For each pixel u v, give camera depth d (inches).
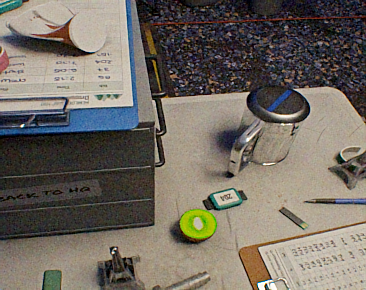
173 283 21.36
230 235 23.61
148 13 94.14
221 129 29.69
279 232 23.96
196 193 25.55
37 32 16.07
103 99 15.16
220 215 24.53
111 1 20.36
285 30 92.70
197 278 20.83
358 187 26.73
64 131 14.03
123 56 17.13
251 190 25.99
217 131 29.52
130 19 19.43
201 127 29.70
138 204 20.85
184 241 23.14
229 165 25.18
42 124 14.02
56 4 17.74
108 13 19.52
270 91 25.02
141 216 22.24
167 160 27.28
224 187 26.02
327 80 80.21
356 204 25.75
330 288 21.45
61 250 22.24
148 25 89.04
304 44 89.14
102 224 22.44
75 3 20.00
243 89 76.78
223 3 99.70
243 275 21.93
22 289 20.57
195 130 29.44
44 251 22.13
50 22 16.71
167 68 79.08
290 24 95.09
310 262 22.45
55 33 15.87
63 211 20.32
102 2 20.23
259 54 85.09
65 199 19.18
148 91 15.99
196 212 22.99
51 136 14.63
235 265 22.31
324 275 21.96
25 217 20.30
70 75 16.02
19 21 16.59
